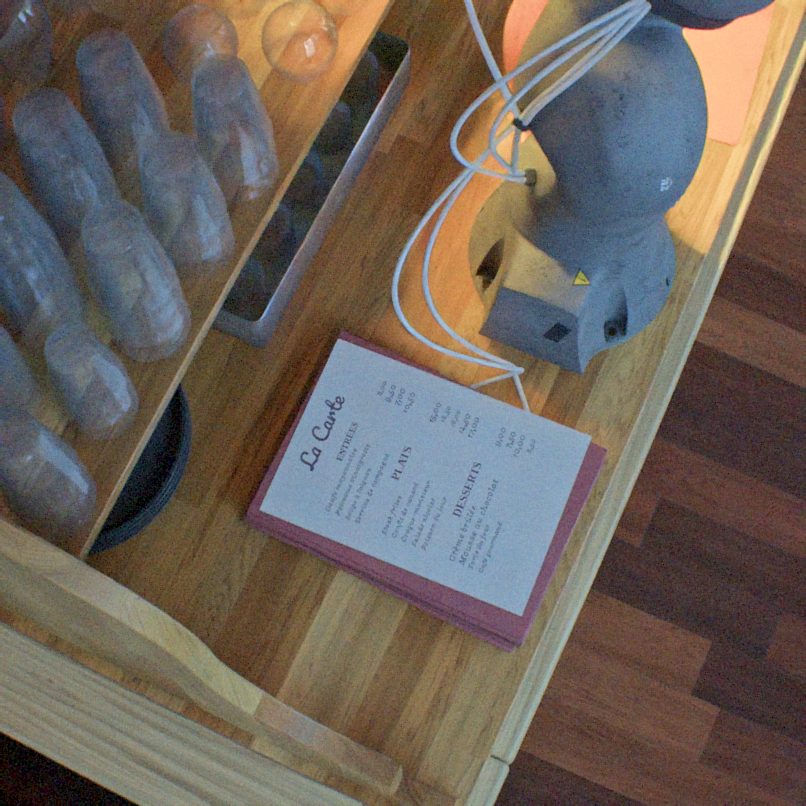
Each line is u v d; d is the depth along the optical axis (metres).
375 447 1.554
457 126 1.264
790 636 2.514
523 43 1.314
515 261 1.516
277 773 1.497
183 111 1.426
